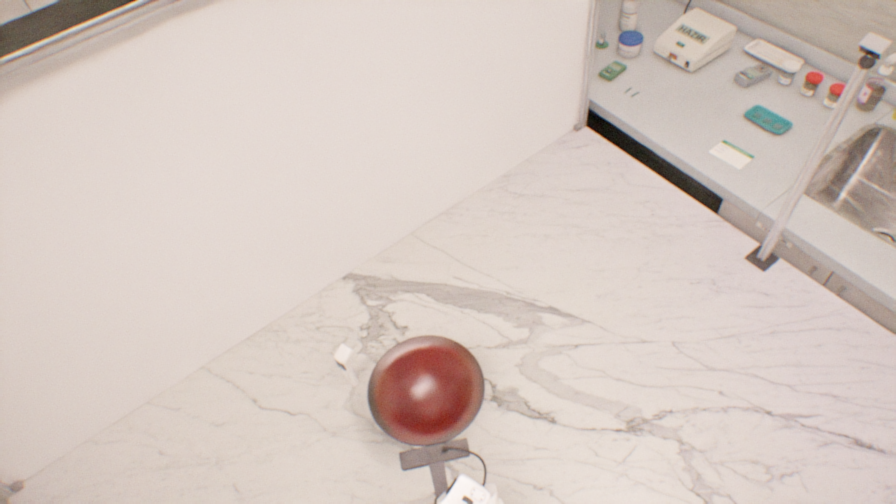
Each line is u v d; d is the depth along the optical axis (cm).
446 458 104.9
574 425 134.6
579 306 153.0
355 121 134.7
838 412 130.6
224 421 143.6
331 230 151.8
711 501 122.4
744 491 122.9
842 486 121.6
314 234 148.9
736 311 147.8
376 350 151.2
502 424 136.4
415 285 162.0
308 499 130.6
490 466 131.0
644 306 151.2
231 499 132.3
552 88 172.5
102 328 126.7
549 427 134.9
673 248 161.0
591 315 151.1
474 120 159.9
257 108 117.3
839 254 153.0
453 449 102.5
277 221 138.7
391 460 134.0
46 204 103.4
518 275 160.7
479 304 156.4
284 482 133.4
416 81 138.6
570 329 149.3
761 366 138.6
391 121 141.5
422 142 152.6
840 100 114.9
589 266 160.2
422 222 173.5
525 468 130.0
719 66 202.1
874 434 127.1
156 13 93.6
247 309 150.6
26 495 137.5
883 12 173.9
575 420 135.3
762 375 137.3
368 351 151.2
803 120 183.0
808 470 124.1
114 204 111.2
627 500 124.1
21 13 130.0
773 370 137.8
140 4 92.7
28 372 122.1
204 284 136.8
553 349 146.5
